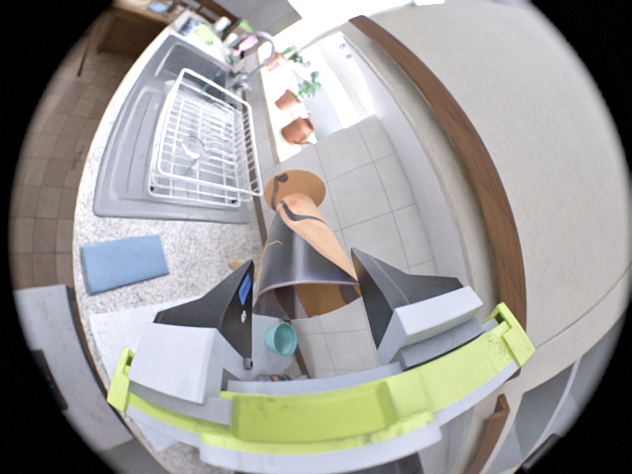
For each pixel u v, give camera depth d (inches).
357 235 20.09
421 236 17.09
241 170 25.34
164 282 12.36
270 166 25.69
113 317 7.08
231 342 2.45
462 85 4.75
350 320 20.34
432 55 5.09
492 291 4.71
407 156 11.41
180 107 16.69
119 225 9.47
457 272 7.21
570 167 2.49
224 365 2.02
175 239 14.49
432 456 8.33
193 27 14.11
